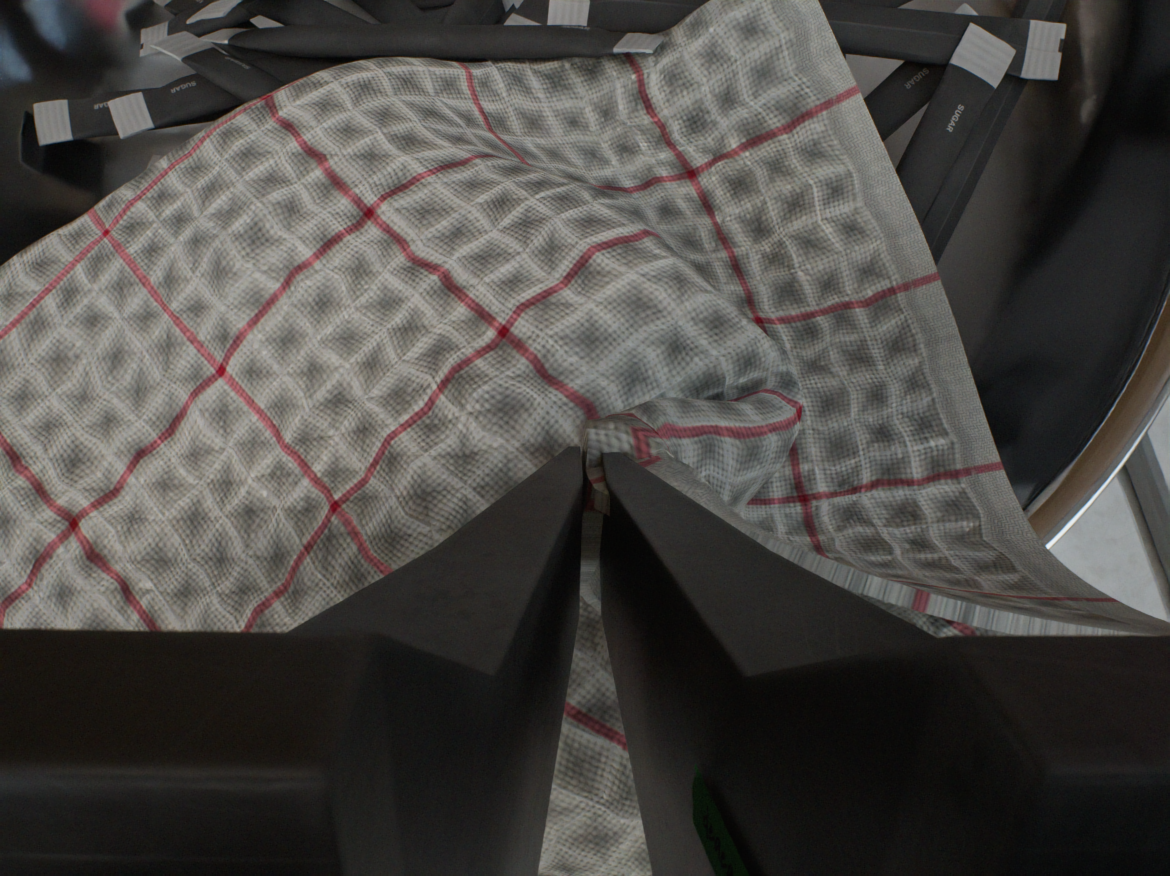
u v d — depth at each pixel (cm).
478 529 7.0
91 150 20.2
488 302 12.7
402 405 12.6
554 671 7.4
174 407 14.1
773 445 12.5
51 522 13.9
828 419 15.1
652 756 7.1
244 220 13.9
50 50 19.5
